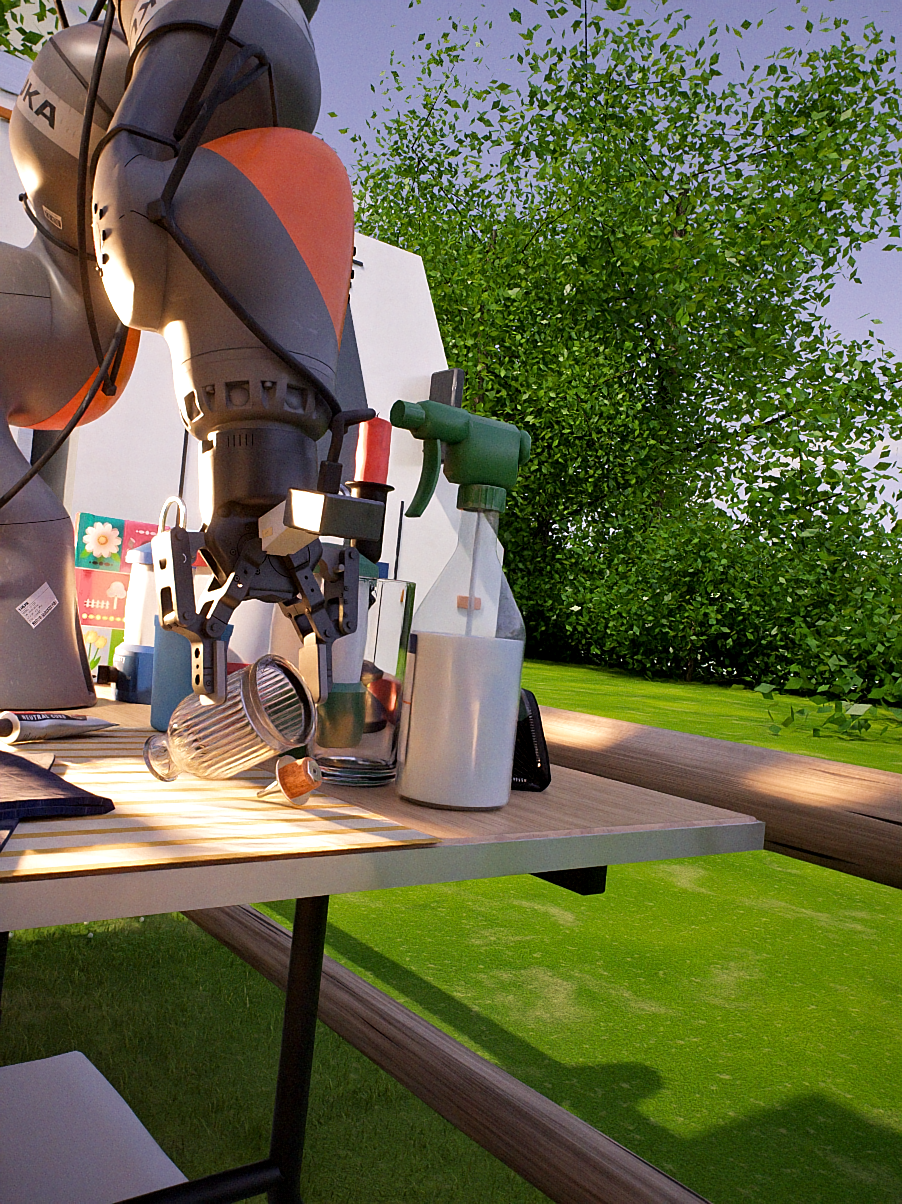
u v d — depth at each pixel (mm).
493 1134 1134
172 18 687
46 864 443
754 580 19298
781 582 19766
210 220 602
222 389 610
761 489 22232
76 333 973
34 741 764
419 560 3867
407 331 3775
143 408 3184
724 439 26366
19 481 915
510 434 687
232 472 614
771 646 20306
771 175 25092
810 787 875
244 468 613
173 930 2620
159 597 602
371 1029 1350
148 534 1257
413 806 657
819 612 18678
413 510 656
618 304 24907
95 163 657
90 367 1000
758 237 23074
